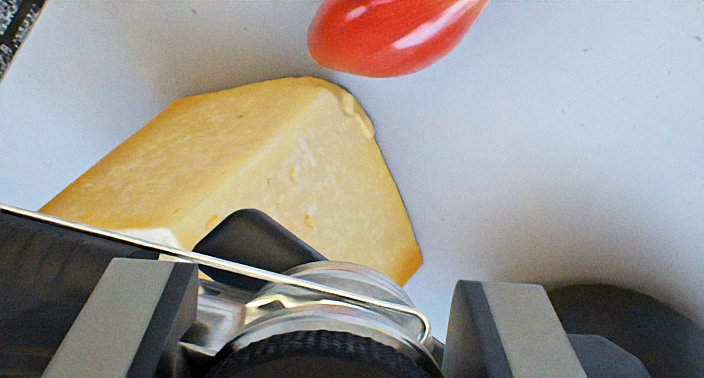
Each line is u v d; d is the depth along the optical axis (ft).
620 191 1.427
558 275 1.560
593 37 1.305
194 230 1.246
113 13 1.592
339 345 0.269
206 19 1.529
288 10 1.462
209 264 0.414
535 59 1.356
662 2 1.242
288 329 0.300
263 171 1.338
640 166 1.391
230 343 0.303
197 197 1.259
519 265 1.578
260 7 1.478
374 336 0.300
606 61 1.318
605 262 1.511
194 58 1.583
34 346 0.295
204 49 1.565
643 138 1.363
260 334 0.300
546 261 1.553
